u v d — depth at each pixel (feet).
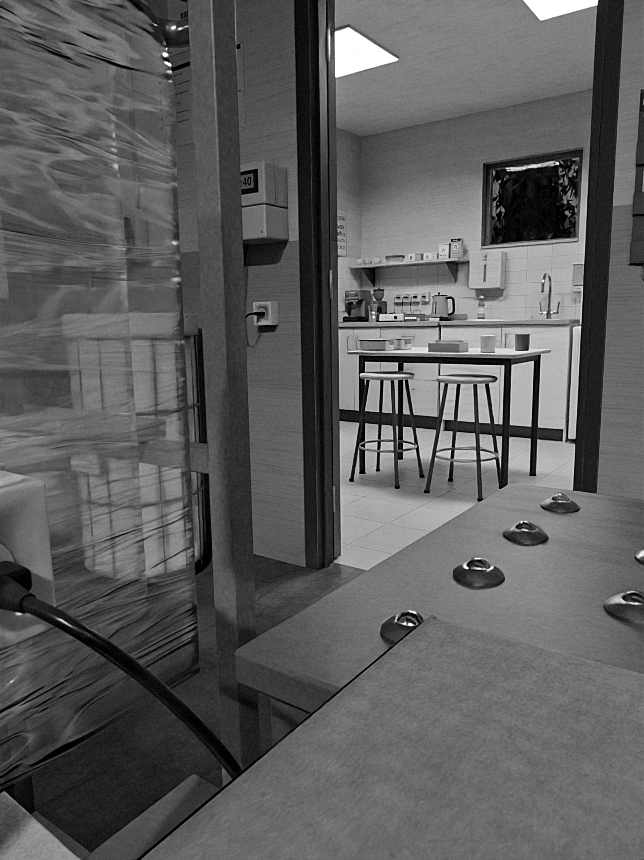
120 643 6.221
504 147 17.409
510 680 0.570
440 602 1.823
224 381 1.962
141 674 0.949
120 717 5.051
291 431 7.889
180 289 8.659
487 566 1.971
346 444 15.958
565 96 16.358
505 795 0.434
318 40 7.045
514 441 15.981
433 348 11.630
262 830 0.407
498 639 0.642
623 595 1.748
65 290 9.003
